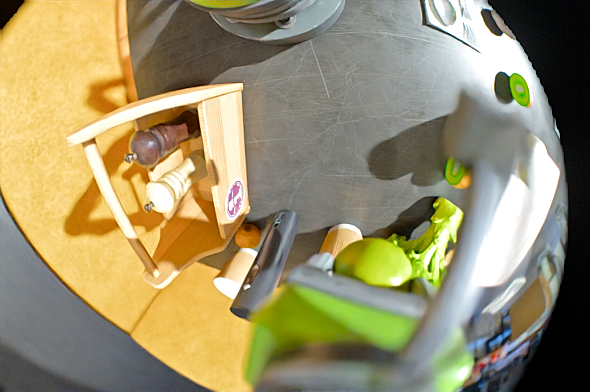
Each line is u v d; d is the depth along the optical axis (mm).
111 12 354
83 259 618
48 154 405
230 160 291
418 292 94
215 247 325
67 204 527
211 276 1194
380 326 54
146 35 230
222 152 264
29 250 347
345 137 254
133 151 211
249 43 212
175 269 289
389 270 110
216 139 241
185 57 251
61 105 390
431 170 217
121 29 451
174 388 1445
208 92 193
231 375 714
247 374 68
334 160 283
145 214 959
